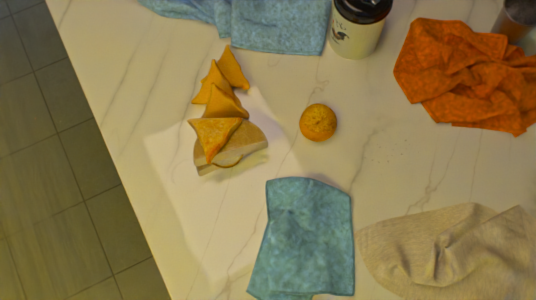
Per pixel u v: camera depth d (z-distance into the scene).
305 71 1.062
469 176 0.986
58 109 2.046
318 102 1.038
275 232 0.894
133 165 0.997
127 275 1.833
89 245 1.869
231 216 0.963
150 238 0.951
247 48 1.072
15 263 1.849
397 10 1.108
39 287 1.821
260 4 1.094
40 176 1.955
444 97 1.021
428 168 0.992
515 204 0.968
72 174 1.957
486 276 0.924
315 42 1.063
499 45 1.041
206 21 1.093
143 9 1.113
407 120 1.025
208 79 1.007
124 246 1.867
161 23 1.101
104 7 1.115
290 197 0.960
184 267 0.933
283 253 0.895
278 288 0.888
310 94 1.044
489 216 0.959
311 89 1.048
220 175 0.990
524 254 0.931
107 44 1.085
